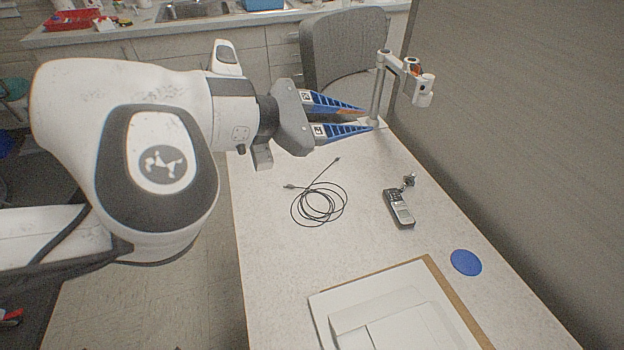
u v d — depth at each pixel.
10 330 1.246
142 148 0.196
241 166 0.935
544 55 0.538
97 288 1.380
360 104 1.570
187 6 1.910
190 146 0.215
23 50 1.903
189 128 0.220
